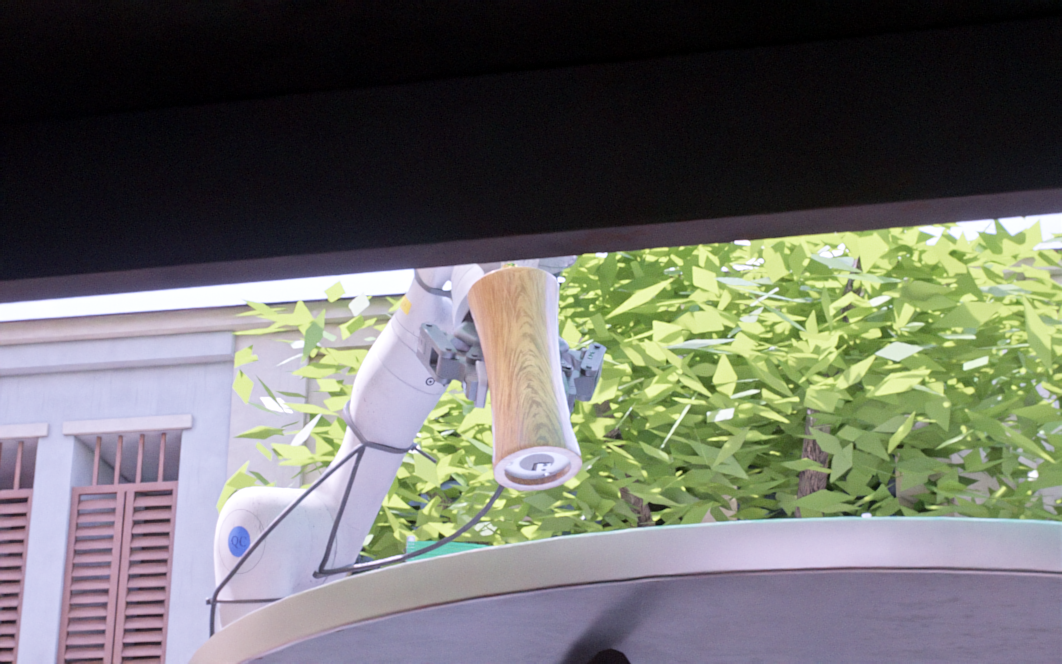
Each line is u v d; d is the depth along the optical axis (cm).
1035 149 64.5
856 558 114.7
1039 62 65.3
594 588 119.3
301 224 69.1
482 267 185.1
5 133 72.6
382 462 208.6
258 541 205.1
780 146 66.3
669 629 126.1
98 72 69.9
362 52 68.5
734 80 67.3
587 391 177.0
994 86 65.4
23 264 70.9
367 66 69.3
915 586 118.0
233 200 69.9
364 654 131.9
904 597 119.8
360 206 68.8
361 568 208.0
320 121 70.1
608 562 117.6
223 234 69.6
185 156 70.8
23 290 71.7
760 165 66.3
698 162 66.7
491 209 67.8
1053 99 64.8
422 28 67.2
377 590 124.3
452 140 68.9
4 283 71.2
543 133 68.2
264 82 70.3
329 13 66.5
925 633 126.0
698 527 116.7
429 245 68.2
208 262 69.6
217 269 70.0
